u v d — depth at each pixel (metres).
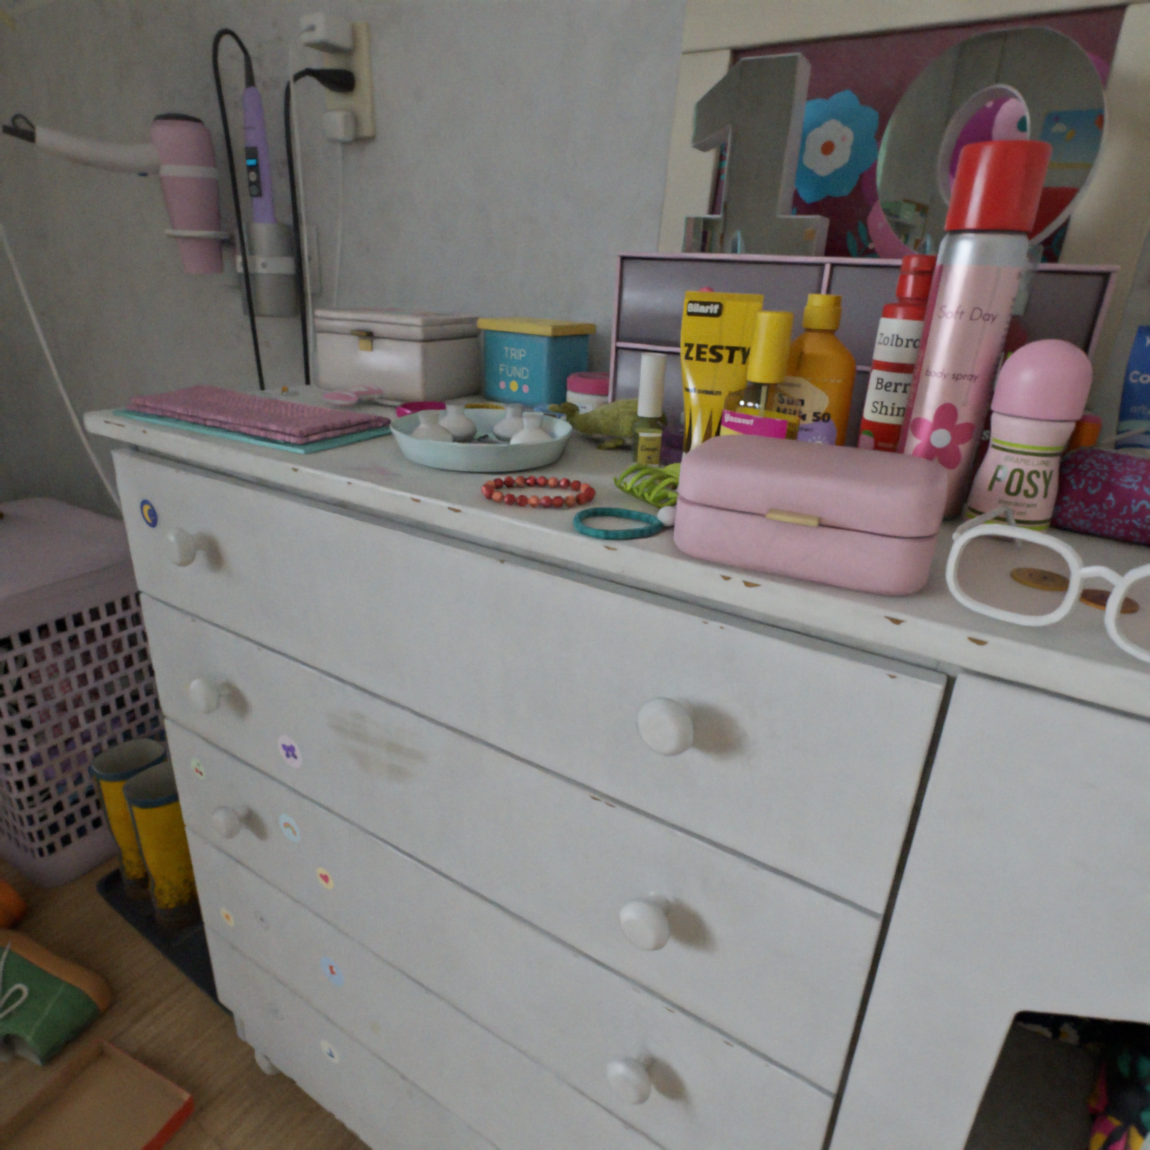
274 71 0.973
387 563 0.525
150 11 1.062
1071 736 0.320
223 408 0.631
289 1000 0.838
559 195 0.811
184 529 0.657
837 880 0.404
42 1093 0.967
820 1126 0.465
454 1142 0.729
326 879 0.708
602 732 0.464
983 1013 0.381
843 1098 0.449
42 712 1.229
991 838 0.352
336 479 0.510
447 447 0.513
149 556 0.705
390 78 0.881
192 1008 1.113
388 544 0.518
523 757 0.510
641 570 0.399
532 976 0.579
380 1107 0.795
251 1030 0.975
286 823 0.717
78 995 1.064
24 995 1.048
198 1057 1.045
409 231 0.934
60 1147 0.931
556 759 0.493
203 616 0.684
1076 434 0.482
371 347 0.780
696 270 0.688
